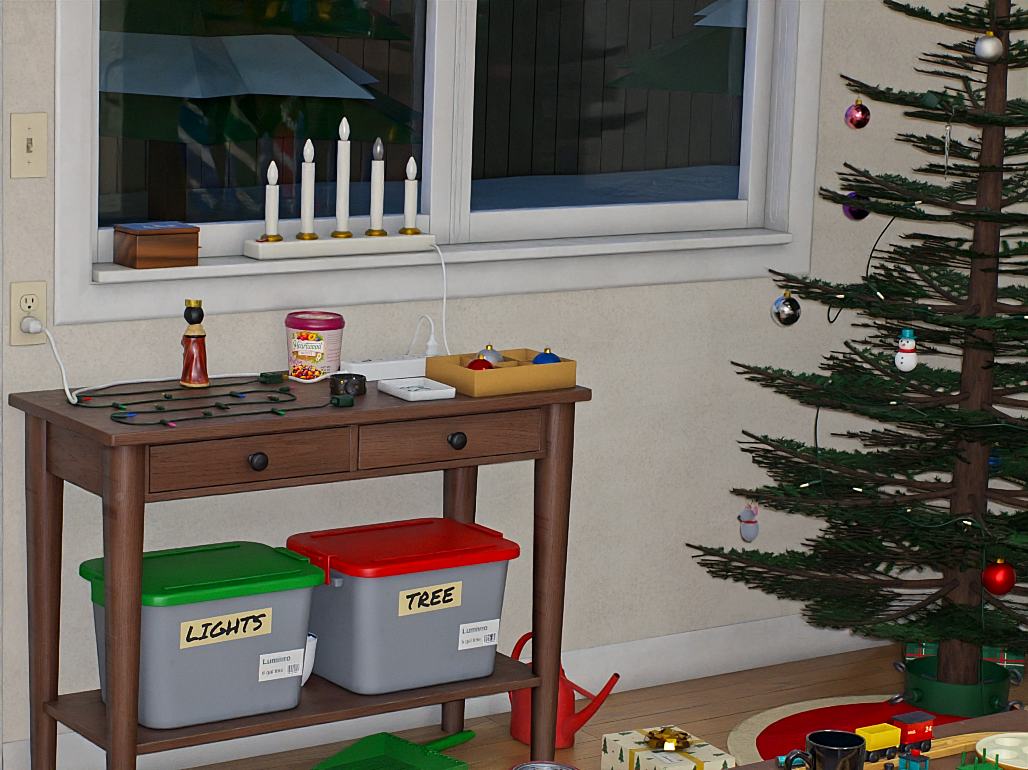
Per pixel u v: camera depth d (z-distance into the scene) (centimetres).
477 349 535.2
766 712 559.2
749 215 579.7
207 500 504.8
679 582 576.3
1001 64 506.2
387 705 490.0
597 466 557.9
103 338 486.5
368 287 516.9
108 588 454.3
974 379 516.0
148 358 492.5
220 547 494.6
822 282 532.7
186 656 467.6
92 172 487.5
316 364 499.5
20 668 487.9
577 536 557.9
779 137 576.4
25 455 477.3
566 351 548.2
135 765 460.1
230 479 462.4
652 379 562.6
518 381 493.1
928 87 594.4
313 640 495.6
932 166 499.2
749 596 588.7
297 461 469.7
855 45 579.9
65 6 470.5
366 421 472.2
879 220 592.5
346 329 516.5
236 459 462.4
